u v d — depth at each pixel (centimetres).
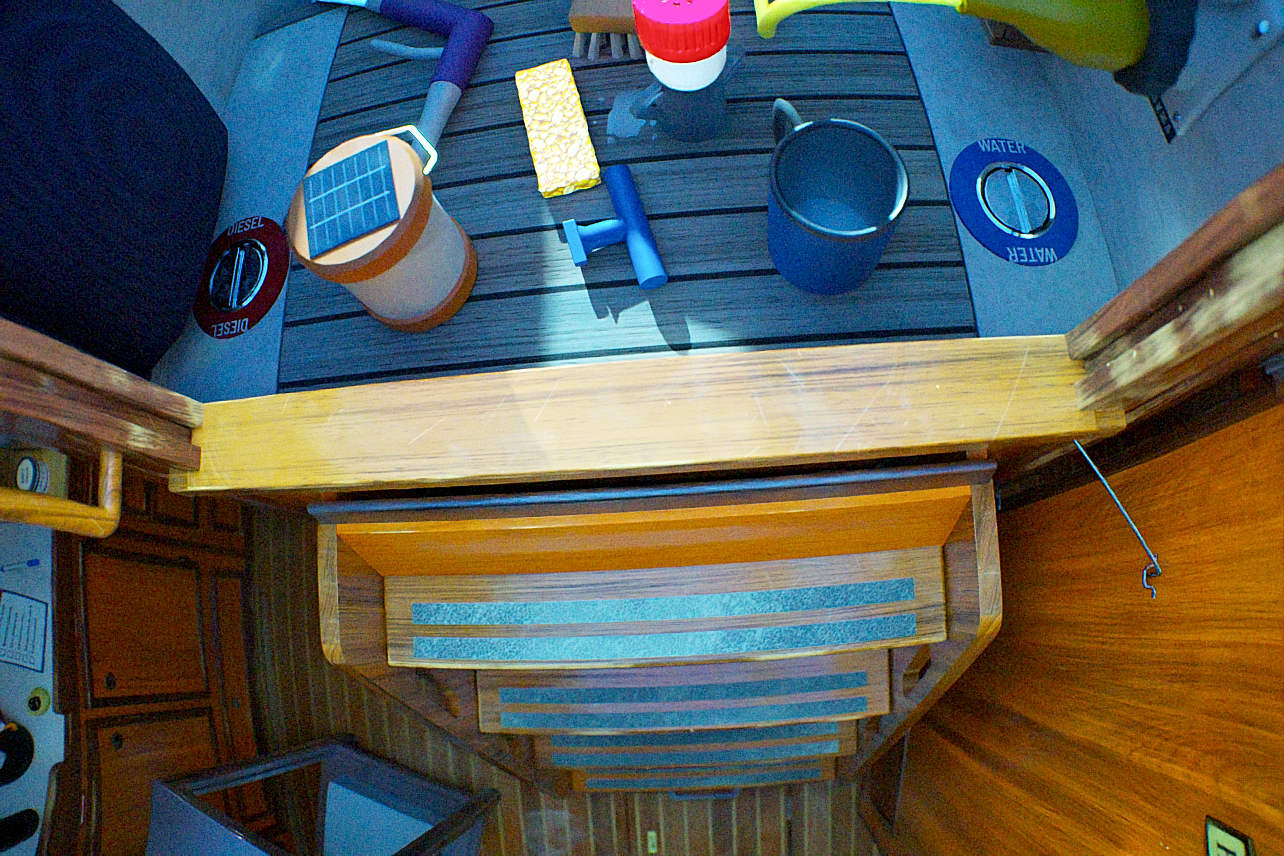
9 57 27.8
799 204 49.0
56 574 106.0
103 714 112.9
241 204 55.2
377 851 153.2
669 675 98.0
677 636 70.7
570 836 174.3
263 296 52.5
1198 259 27.3
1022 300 46.8
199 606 160.8
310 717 187.1
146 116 37.5
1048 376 43.0
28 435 36.9
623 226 48.7
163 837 94.6
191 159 44.8
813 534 66.5
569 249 50.7
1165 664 46.5
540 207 51.6
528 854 173.9
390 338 50.7
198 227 47.8
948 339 46.8
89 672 110.2
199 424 47.9
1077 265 46.9
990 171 49.2
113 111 34.0
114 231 36.8
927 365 44.0
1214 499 42.5
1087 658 62.9
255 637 193.6
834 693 95.2
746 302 48.6
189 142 44.1
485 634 72.6
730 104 52.1
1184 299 30.5
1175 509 49.0
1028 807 68.6
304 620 193.4
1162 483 51.8
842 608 69.8
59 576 106.8
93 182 33.5
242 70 59.6
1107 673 57.6
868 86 51.5
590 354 48.9
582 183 50.6
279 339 51.7
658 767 122.4
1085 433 42.9
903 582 69.6
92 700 109.0
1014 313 46.7
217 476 47.2
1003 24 41.6
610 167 49.8
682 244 50.0
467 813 153.6
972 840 84.1
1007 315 46.7
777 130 45.9
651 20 38.8
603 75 53.8
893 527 65.9
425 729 183.9
